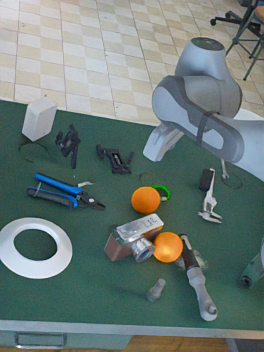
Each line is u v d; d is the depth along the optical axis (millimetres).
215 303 1244
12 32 3372
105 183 1427
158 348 1796
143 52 3743
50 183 1343
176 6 4554
